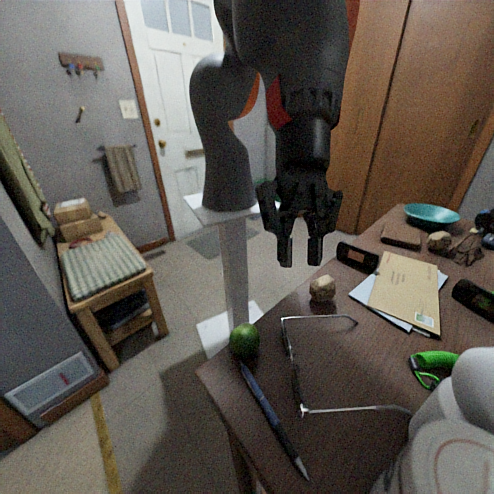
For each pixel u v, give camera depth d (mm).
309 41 234
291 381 295
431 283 440
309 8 225
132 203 1940
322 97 248
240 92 659
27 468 847
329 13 228
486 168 1439
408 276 460
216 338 1303
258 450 236
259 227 2584
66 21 1324
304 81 240
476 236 553
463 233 630
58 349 891
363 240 610
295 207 273
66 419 981
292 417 260
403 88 1661
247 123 2500
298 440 242
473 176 1496
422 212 729
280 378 299
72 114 1481
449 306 400
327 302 416
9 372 802
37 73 1315
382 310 384
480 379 163
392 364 312
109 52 1502
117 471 832
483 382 161
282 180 268
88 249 1238
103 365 1154
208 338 1304
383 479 174
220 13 513
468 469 132
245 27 247
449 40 1413
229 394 283
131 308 1225
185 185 2239
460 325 364
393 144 1828
